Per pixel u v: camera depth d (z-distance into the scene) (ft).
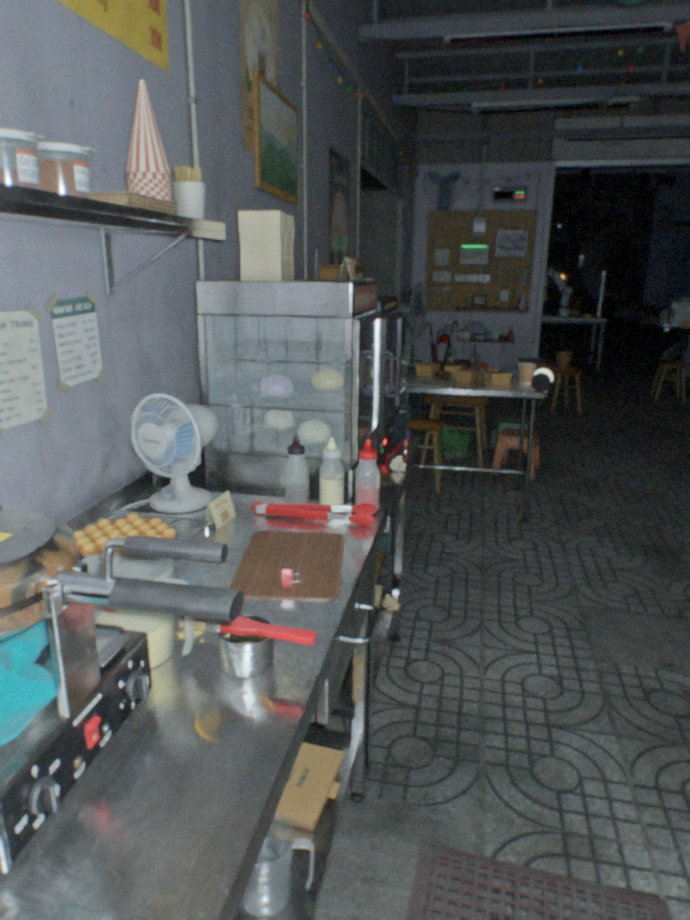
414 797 5.597
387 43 15.525
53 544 2.114
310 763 4.915
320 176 10.237
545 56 17.009
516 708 6.749
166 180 4.110
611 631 8.213
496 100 16.471
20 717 2.072
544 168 22.083
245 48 6.850
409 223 22.358
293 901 3.973
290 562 3.907
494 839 5.191
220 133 6.377
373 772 5.871
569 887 4.763
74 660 2.106
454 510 12.310
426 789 5.685
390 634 8.098
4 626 1.920
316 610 3.380
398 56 16.647
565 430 18.600
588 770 5.919
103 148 4.476
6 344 3.676
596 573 9.790
